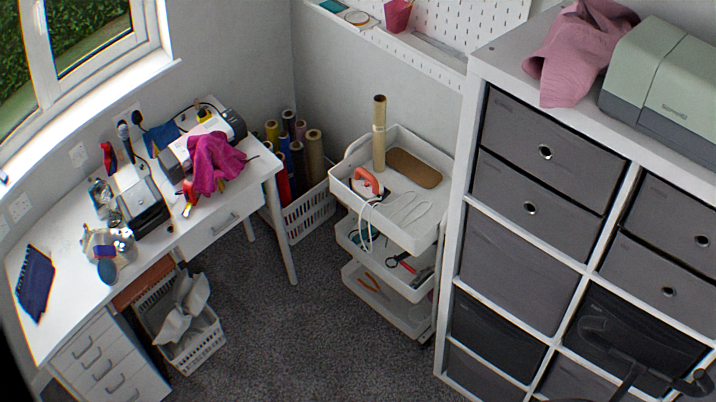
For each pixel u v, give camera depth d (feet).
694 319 3.543
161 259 4.497
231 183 5.069
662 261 3.449
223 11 5.667
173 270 5.970
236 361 5.675
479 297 4.826
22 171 3.143
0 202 2.652
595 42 3.453
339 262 7.443
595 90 3.451
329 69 6.820
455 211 4.360
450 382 6.295
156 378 4.480
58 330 2.763
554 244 3.949
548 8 4.625
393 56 5.985
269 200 5.739
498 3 4.786
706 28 3.953
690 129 2.972
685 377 3.981
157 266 4.410
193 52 5.491
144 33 5.046
